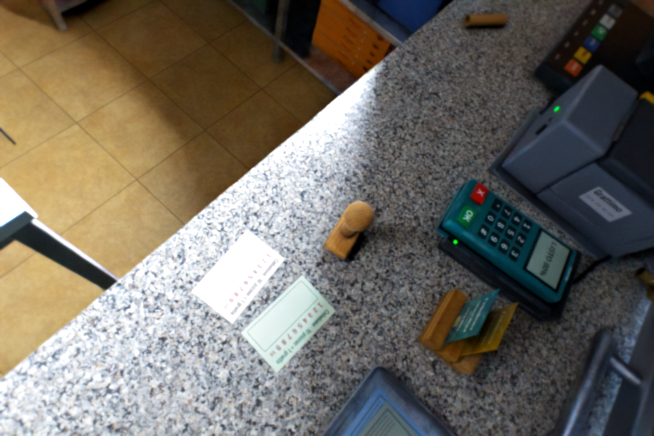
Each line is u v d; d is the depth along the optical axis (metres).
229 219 0.421
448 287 0.447
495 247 0.427
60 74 1.456
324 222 0.445
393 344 0.407
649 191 0.417
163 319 0.369
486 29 0.647
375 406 0.375
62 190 1.292
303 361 0.381
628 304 0.492
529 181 0.512
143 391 0.343
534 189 0.515
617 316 0.482
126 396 0.338
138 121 1.451
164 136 1.450
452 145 0.532
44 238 0.547
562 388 0.429
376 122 0.518
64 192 1.291
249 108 1.581
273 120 1.584
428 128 0.534
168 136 1.454
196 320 0.375
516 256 0.428
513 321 0.448
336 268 0.426
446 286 0.447
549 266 0.432
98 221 1.279
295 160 0.468
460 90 0.577
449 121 0.548
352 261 0.433
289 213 0.439
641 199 0.430
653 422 0.395
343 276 0.424
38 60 1.459
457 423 0.390
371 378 0.385
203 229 0.411
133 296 0.371
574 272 0.452
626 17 0.693
